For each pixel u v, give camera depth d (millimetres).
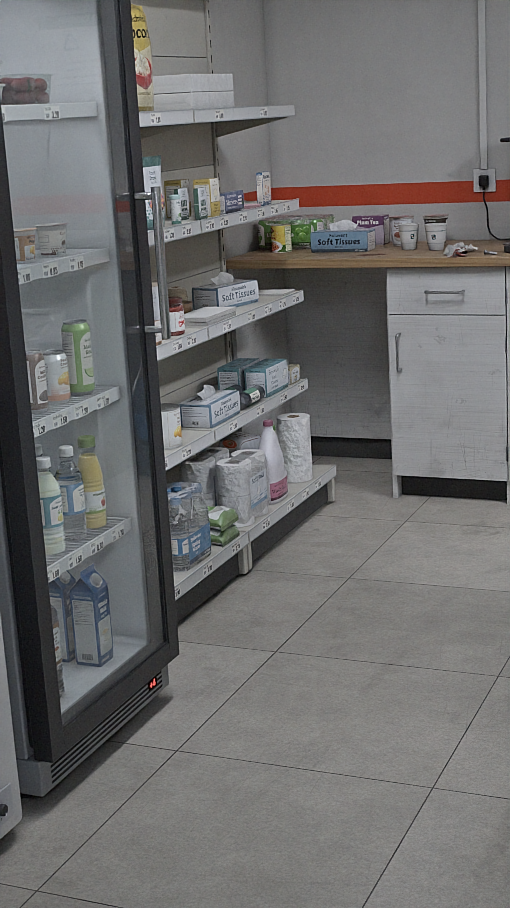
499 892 2469
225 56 4966
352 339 5429
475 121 5053
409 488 4997
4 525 2727
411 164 5187
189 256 4643
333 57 5203
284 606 3954
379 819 2745
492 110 5019
